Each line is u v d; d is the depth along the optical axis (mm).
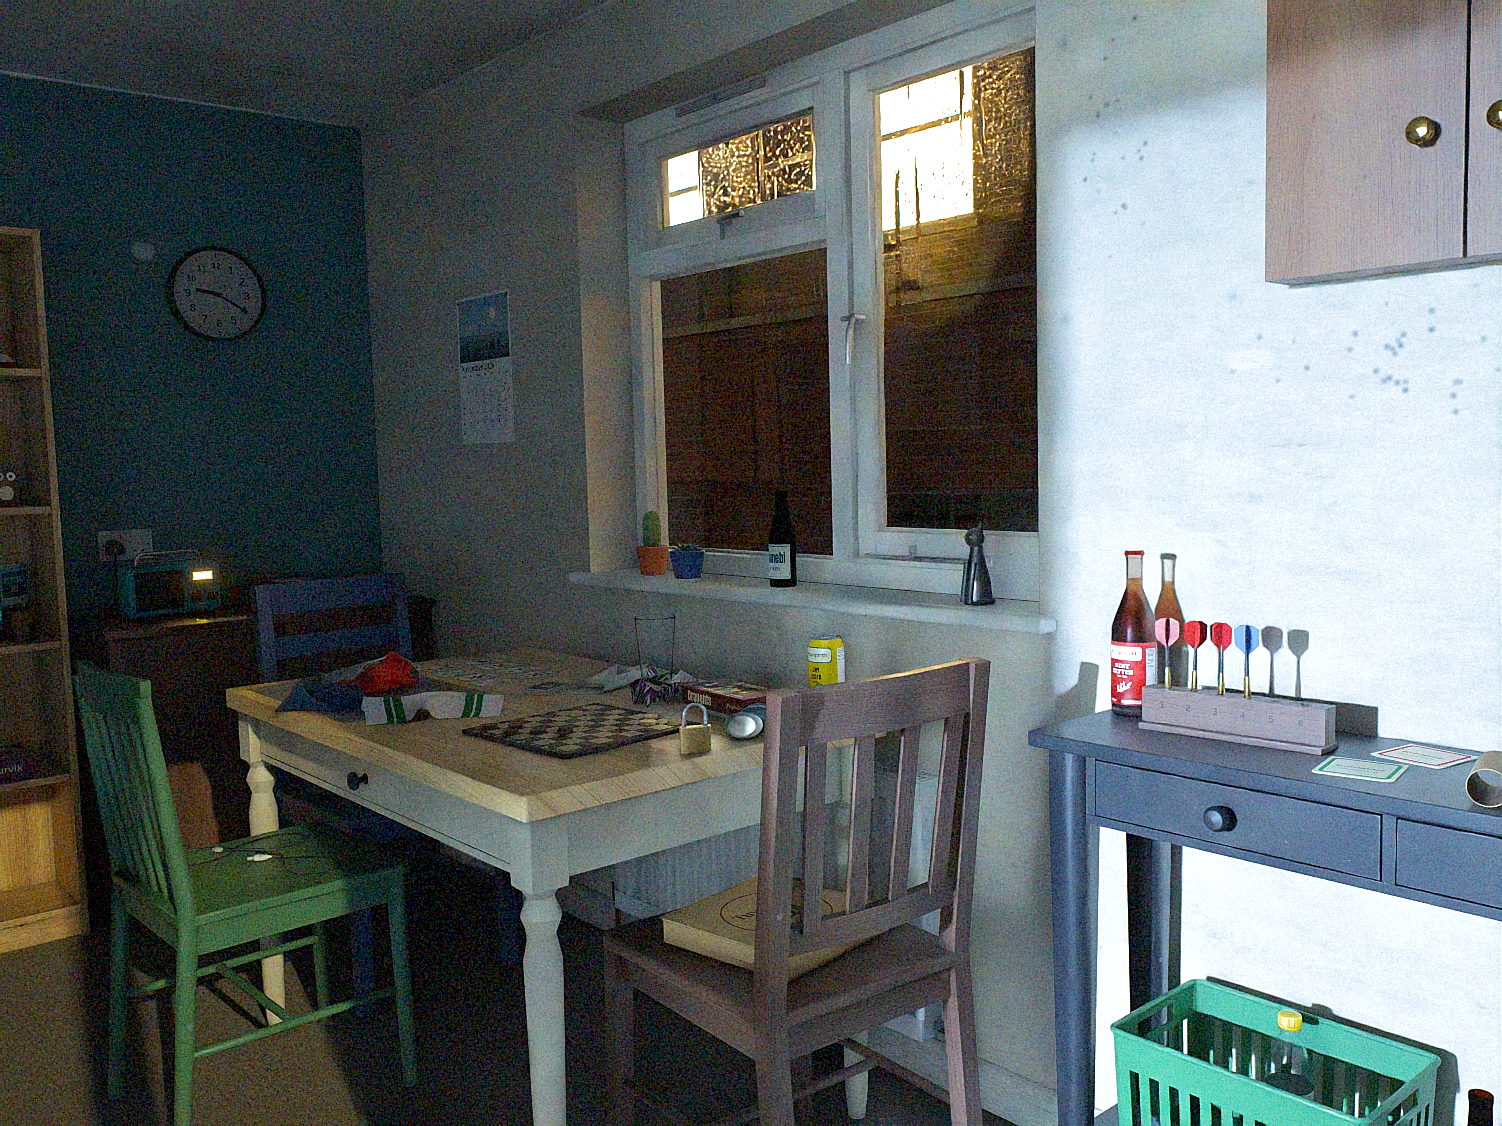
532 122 3300
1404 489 1721
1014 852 2276
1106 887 2133
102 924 3443
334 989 2975
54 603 3322
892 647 2466
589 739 2105
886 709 1769
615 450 3283
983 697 1902
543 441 3376
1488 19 1536
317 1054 2649
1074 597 2138
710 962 1944
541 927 1847
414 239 3846
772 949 1722
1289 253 1742
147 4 2954
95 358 3590
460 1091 2477
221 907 2245
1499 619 1644
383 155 3961
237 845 2581
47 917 3302
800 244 2795
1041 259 2138
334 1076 2551
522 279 3395
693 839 2048
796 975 1866
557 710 2356
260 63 3407
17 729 3478
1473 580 1664
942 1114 2344
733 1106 2392
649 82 2913
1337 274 1710
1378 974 1797
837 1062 2554
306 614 3608
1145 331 2000
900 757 1819
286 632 3585
